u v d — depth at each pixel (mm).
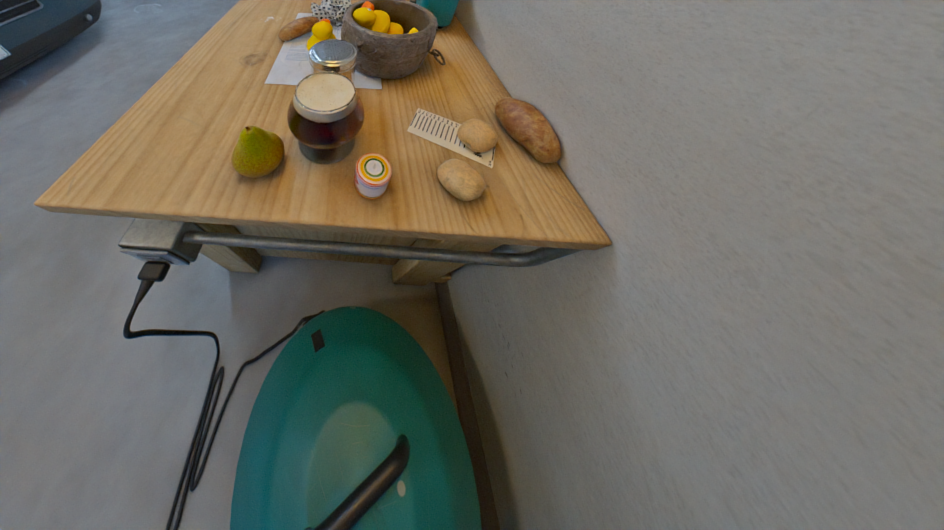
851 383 147
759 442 176
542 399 357
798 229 167
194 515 484
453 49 589
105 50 1763
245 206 300
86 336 669
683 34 231
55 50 1753
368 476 325
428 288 759
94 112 1301
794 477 162
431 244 471
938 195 128
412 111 428
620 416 261
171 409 579
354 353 439
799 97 170
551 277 355
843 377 149
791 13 175
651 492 232
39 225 879
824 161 159
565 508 313
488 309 495
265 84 478
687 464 211
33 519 478
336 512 305
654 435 233
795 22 173
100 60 1667
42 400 587
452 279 657
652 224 245
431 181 329
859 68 150
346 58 376
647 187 251
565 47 357
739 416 186
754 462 178
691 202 218
